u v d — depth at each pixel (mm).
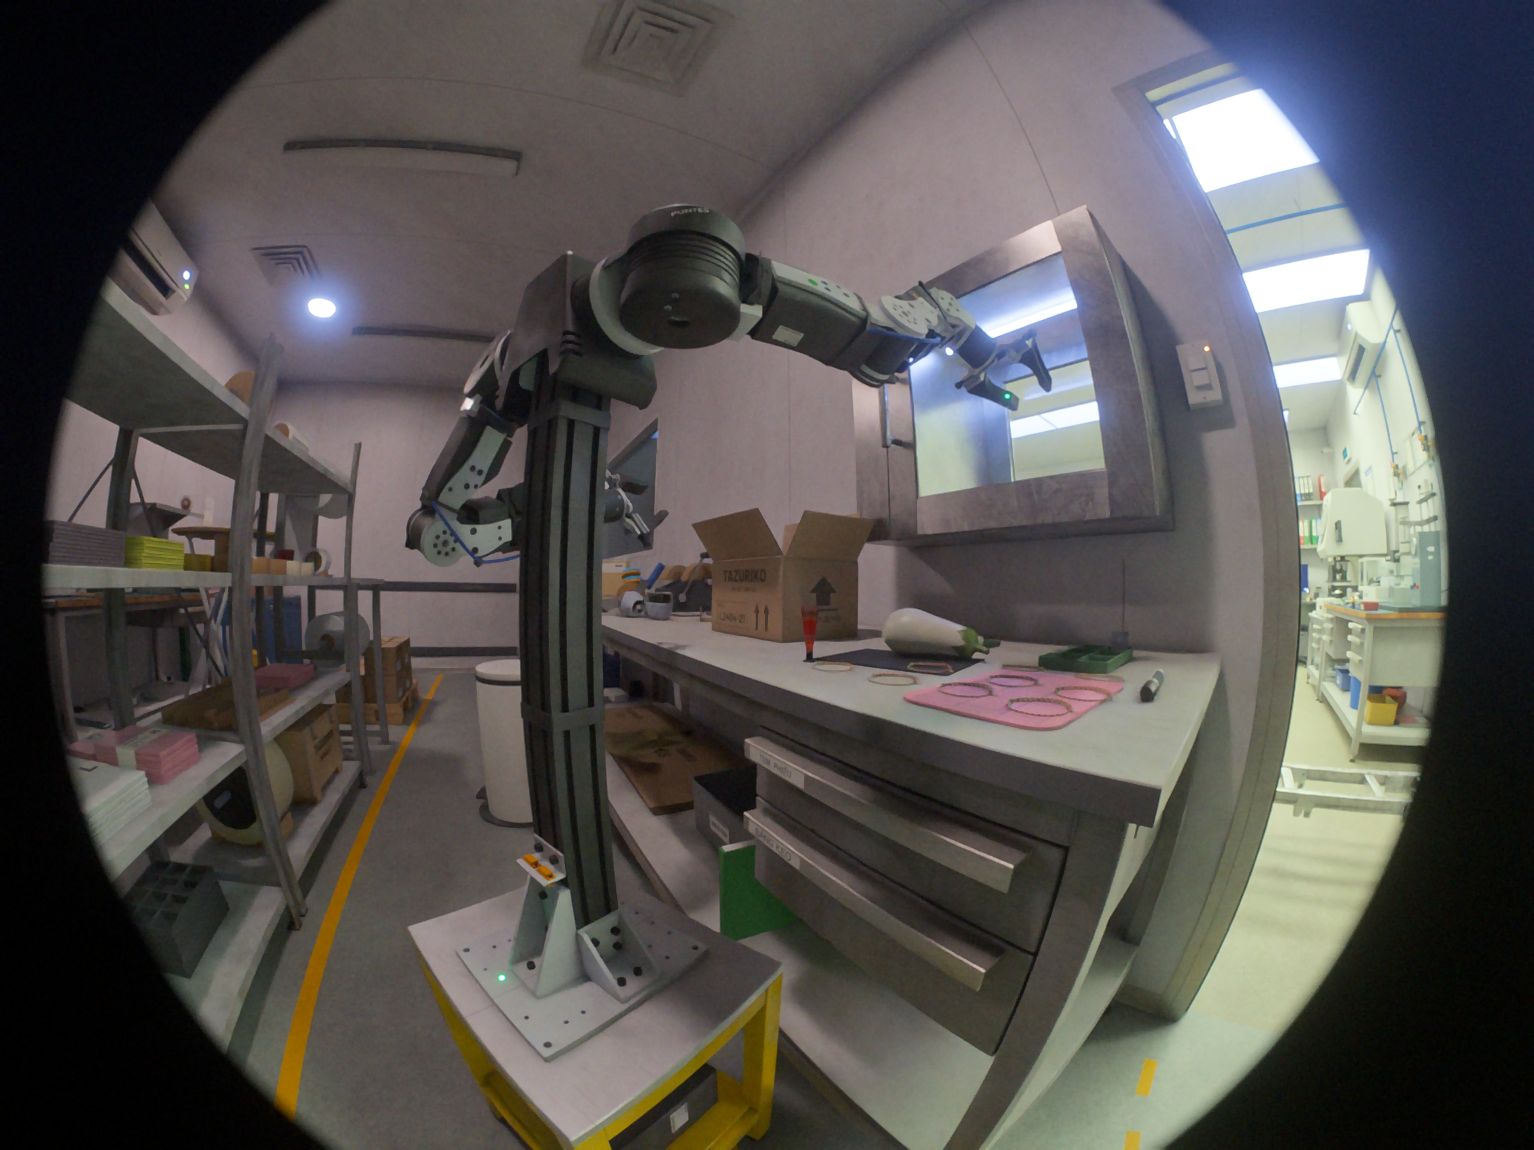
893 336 381
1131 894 603
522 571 420
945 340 521
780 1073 558
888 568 1296
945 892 327
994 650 766
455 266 2216
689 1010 351
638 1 788
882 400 974
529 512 424
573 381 367
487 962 363
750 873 757
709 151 1613
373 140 1081
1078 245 579
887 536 1044
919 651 689
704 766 1645
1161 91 399
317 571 1340
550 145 1460
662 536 2894
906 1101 346
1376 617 853
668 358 2949
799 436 1673
